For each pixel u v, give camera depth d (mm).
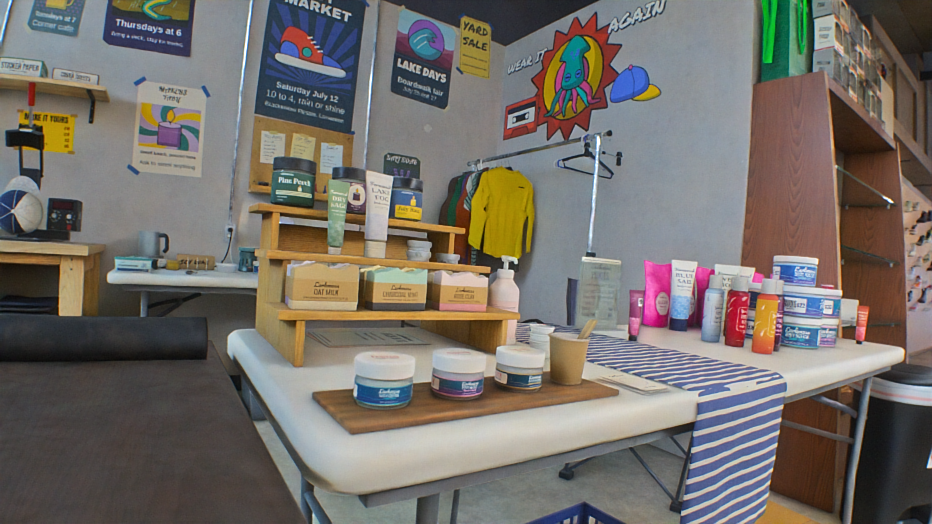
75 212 1996
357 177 869
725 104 2262
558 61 3253
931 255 7310
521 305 3482
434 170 3507
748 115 2166
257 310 861
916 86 4881
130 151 2444
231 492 293
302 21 2888
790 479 1950
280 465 1938
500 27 3724
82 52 2251
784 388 823
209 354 653
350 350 769
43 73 2041
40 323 495
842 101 2055
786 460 1971
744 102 2182
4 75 1880
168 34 2481
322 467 387
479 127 3694
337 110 3072
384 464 399
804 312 1215
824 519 1748
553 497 1874
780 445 1998
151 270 2144
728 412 708
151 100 2474
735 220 2214
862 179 2781
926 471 1510
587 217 2989
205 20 2581
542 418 507
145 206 2514
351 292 674
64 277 1818
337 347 783
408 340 894
